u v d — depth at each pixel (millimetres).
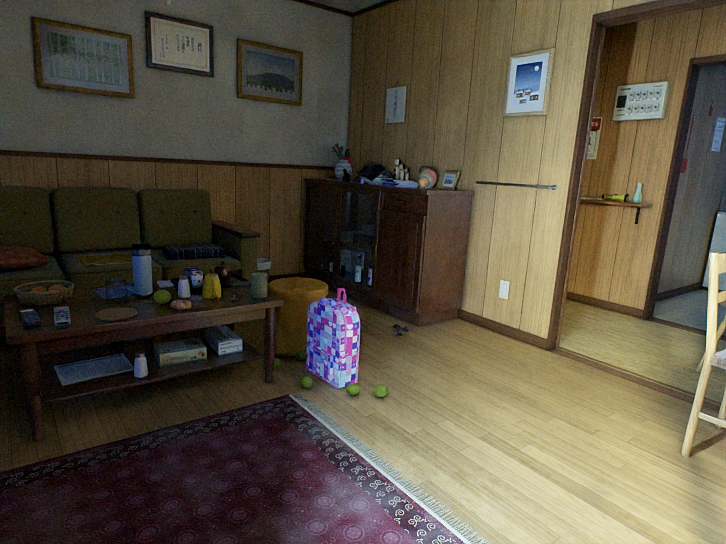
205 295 2291
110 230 3245
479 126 3369
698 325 3816
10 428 1917
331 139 4523
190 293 2363
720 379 2772
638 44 3763
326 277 4264
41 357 2242
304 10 4106
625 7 2529
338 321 2339
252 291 2346
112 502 1530
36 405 1812
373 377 2558
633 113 3777
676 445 2048
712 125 4496
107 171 3461
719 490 1760
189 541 1390
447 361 2827
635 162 3859
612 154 3997
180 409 2130
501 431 2086
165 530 1426
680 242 4605
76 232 3126
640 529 1541
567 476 1796
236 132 3967
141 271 2208
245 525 1462
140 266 2202
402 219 3387
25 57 3056
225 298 2308
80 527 1421
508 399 2388
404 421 2127
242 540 1404
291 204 4409
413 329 3364
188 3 3556
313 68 4265
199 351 2287
